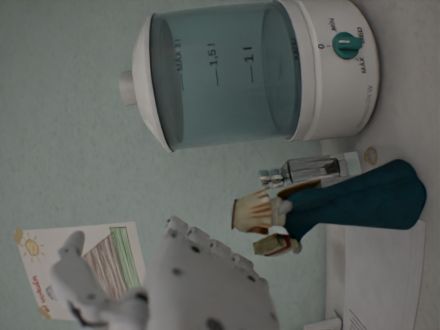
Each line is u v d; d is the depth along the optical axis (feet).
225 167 1.532
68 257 0.459
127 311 0.350
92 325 0.354
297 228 0.821
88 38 1.451
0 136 1.489
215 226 1.560
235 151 1.525
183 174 1.531
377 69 0.764
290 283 1.600
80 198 1.534
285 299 1.610
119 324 0.321
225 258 0.634
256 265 1.585
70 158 1.512
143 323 0.334
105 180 1.527
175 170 1.529
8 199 1.527
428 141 0.610
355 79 0.773
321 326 1.261
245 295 0.458
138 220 1.550
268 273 1.591
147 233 1.557
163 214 1.549
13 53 1.442
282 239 0.752
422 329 0.613
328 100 0.806
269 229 1.567
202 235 0.711
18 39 1.434
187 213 1.551
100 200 1.536
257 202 0.696
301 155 1.533
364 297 1.029
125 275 1.576
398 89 0.710
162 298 0.356
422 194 0.637
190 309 0.345
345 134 0.971
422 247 0.653
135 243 1.558
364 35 0.746
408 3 0.557
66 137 1.501
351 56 0.727
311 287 1.606
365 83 0.779
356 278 1.115
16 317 1.608
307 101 0.810
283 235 0.766
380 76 0.794
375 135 0.892
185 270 0.428
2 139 1.491
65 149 1.507
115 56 1.466
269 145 1.525
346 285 1.229
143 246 1.564
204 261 0.501
